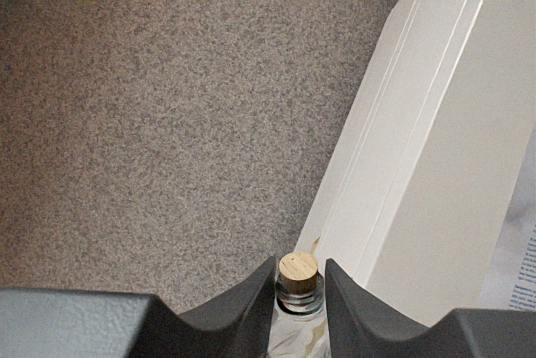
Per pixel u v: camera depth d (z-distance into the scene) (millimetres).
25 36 815
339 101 816
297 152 821
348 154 530
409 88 346
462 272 258
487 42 252
